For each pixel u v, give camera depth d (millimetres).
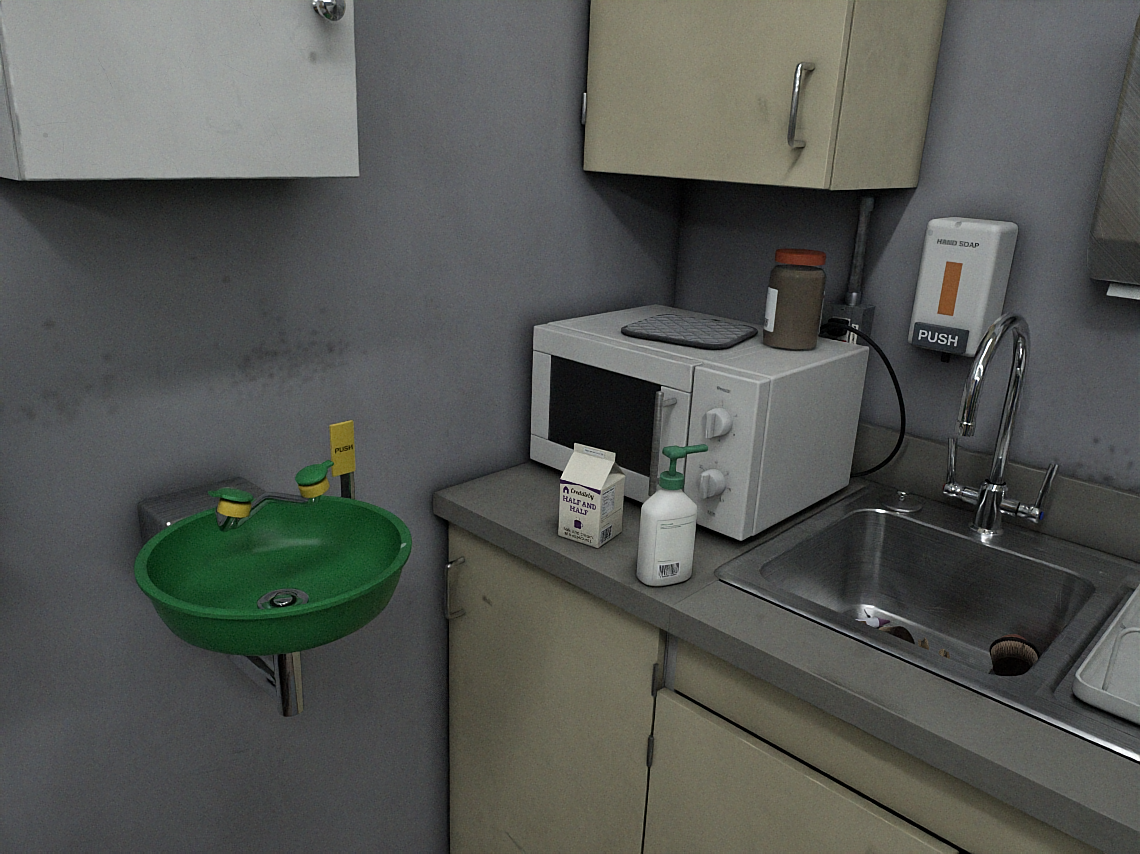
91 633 1100
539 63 1393
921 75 1333
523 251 1470
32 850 1115
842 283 1548
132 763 1186
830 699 980
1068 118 1257
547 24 1385
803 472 1364
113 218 998
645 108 1388
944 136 1379
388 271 1285
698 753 1182
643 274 1717
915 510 1433
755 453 1240
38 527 1023
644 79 1378
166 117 871
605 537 1282
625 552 1262
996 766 860
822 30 1164
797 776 1072
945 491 1397
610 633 1255
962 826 953
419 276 1328
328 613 898
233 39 899
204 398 1130
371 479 1359
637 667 1231
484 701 1516
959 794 948
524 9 1345
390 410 1352
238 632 874
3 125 808
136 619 1138
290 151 973
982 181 1354
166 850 1259
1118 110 1106
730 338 1395
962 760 884
